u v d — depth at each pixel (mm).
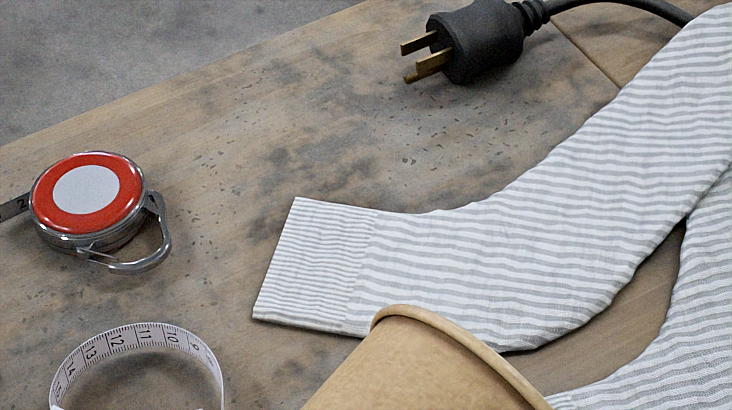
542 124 603
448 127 605
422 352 413
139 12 2107
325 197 582
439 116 610
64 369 514
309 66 636
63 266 565
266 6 2098
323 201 577
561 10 631
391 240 558
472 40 604
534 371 518
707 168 568
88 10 2117
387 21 654
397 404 404
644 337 525
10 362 534
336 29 652
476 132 602
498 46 610
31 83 2014
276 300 541
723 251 540
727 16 614
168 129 614
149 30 2077
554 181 574
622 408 499
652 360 512
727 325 521
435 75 628
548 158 583
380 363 418
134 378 526
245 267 559
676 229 560
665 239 556
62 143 612
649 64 613
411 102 617
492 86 621
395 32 649
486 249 552
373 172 590
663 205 560
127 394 521
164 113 621
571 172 577
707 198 563
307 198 579
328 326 533
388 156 596
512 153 593
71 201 568
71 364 517
